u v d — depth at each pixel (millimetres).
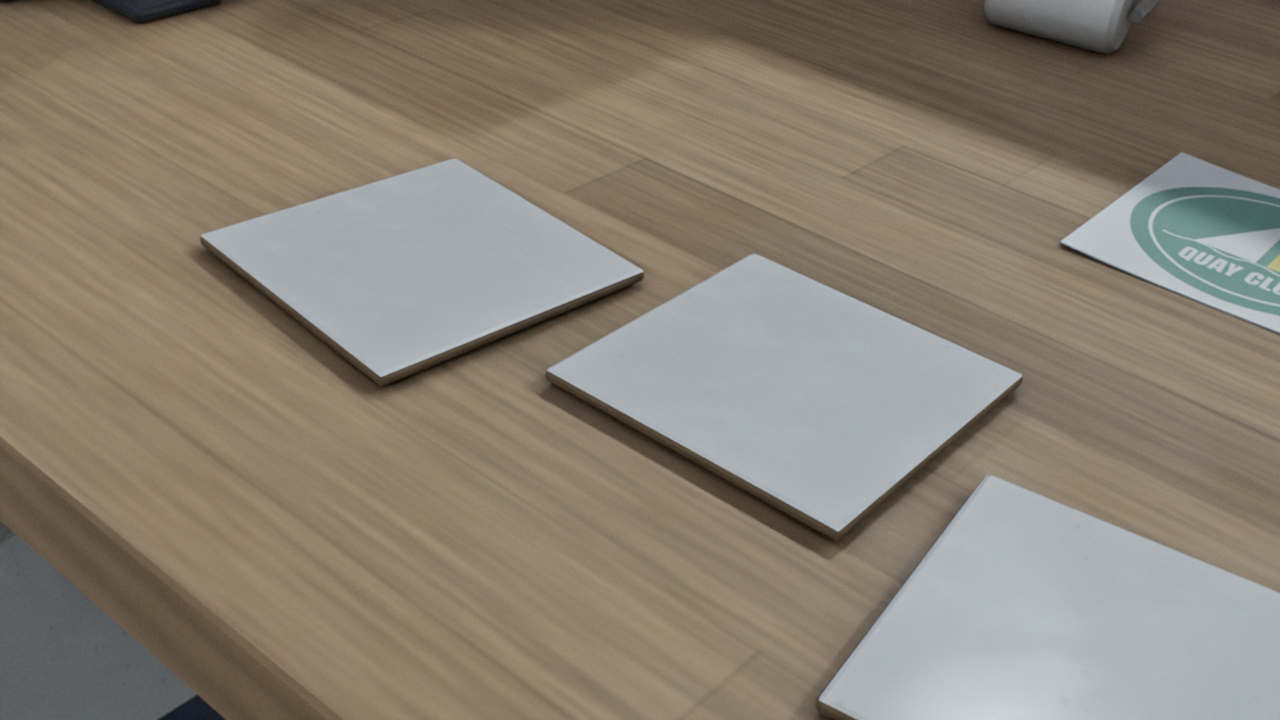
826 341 404
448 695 289
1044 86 599
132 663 1135
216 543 321
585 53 587
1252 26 688
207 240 423
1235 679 304
